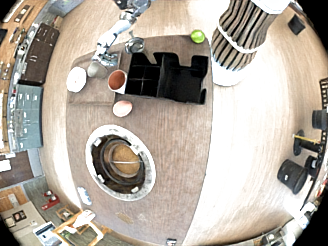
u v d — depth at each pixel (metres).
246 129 0.944
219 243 0.970
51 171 1.941
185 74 0.395
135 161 0.588
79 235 1.225
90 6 1.494
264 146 0.877
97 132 0.509
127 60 0.459
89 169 0.541
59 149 1.702
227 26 0.396
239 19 0.297
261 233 0.708
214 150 1.041
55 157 1.787
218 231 0.998
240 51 0.453
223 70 0.760
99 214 0.566
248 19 0.258
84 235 1.290
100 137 0.515
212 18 0.947
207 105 0.386
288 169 0.613
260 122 0.892
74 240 1.010
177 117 0.415
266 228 0.695
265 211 0.788
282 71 0.736
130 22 0.284
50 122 1.774
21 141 1.280
